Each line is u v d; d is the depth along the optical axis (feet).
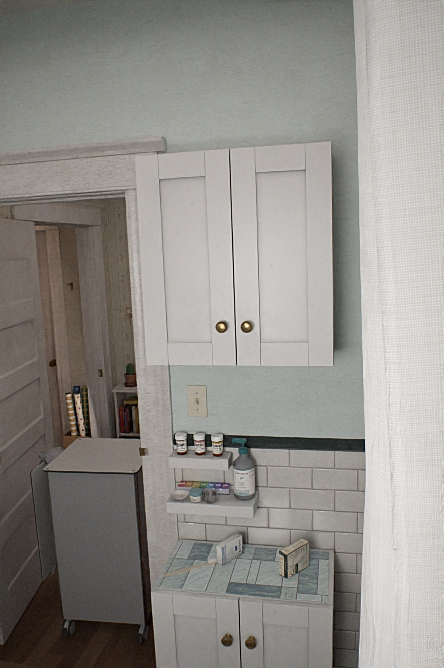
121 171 5.947
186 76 5.706
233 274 5.139
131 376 13.966
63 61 5.947
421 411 0.836
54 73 5.990
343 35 5.330
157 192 5.141
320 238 4.905
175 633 5.553
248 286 5.109
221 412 6.229
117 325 14.498
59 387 15.081
